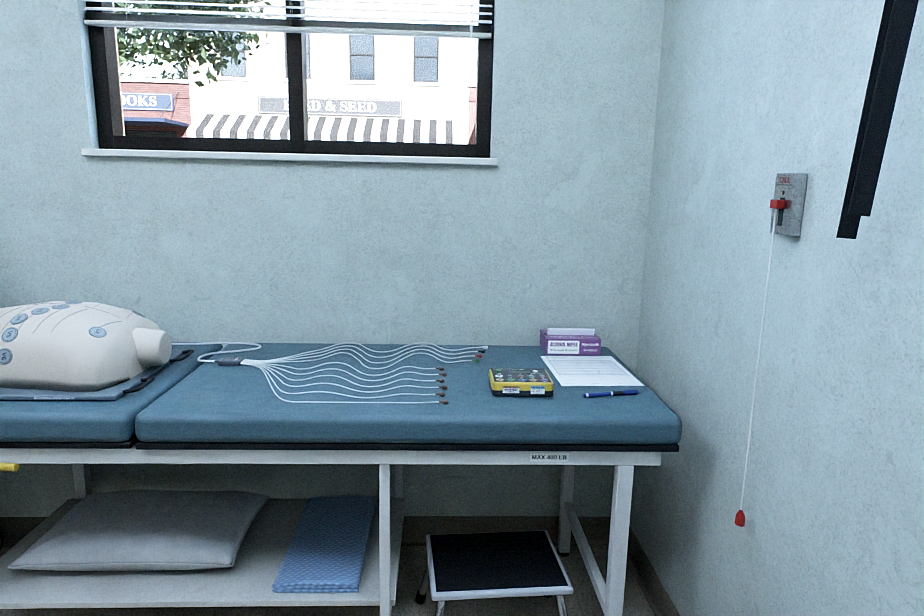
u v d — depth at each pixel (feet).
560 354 6.311
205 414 4.569
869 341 3.198
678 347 5.688
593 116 6.347
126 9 6.070
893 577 3.018
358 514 6.280
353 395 5.003
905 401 2.952
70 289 6.507
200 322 6.620
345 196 6.417
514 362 6.016
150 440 4.565
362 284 6.599
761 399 4.238
